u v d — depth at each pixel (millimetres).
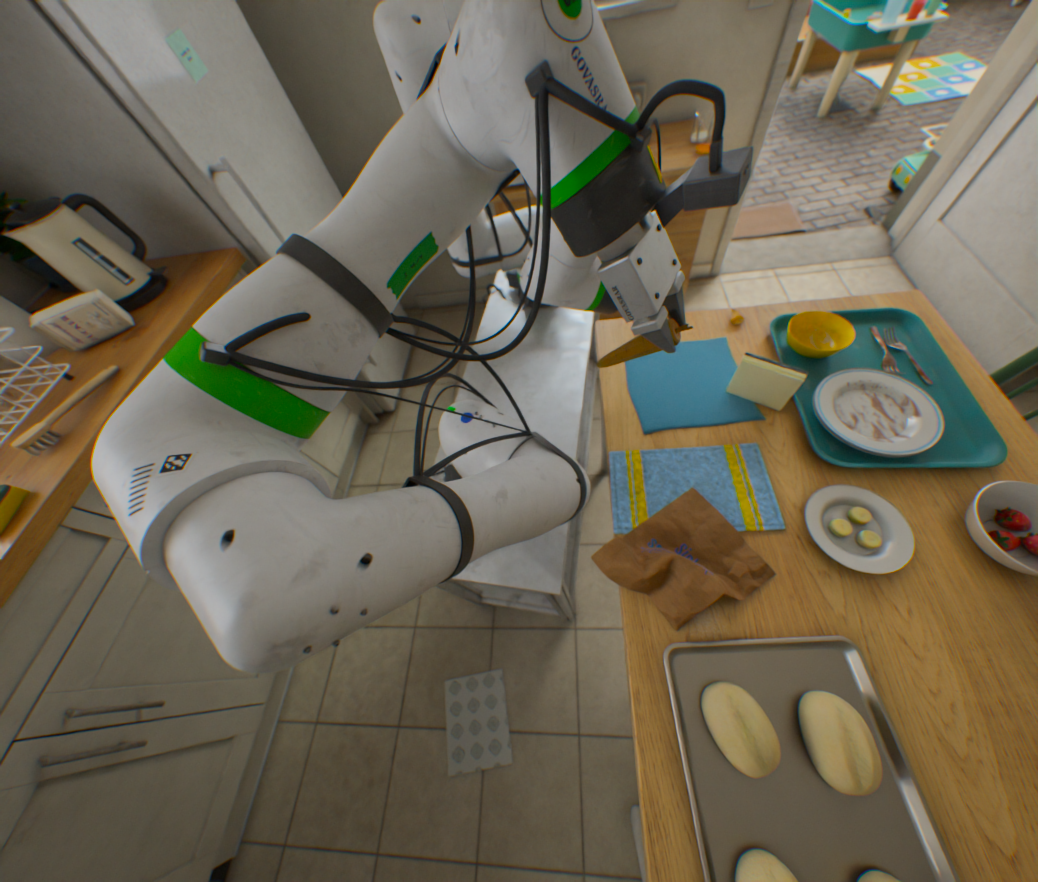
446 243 378
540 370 995
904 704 473
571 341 1035
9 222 796
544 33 236
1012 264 1408
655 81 1368
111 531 779
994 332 1463
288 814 1102
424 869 1001
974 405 644
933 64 2971
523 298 337
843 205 2218
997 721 454
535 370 998
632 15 1227
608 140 275
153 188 948
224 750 1000
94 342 882
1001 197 1440
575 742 1095
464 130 311
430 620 1328
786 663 511
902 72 2971
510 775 1077
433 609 1347
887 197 2198
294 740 1197
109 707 730
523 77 251
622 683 1153
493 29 238
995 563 538
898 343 748
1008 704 460
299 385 305
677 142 1369
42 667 671
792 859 418
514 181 1335
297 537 228
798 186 2380
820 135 2666
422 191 330
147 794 824
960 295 1592
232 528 225
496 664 1228
